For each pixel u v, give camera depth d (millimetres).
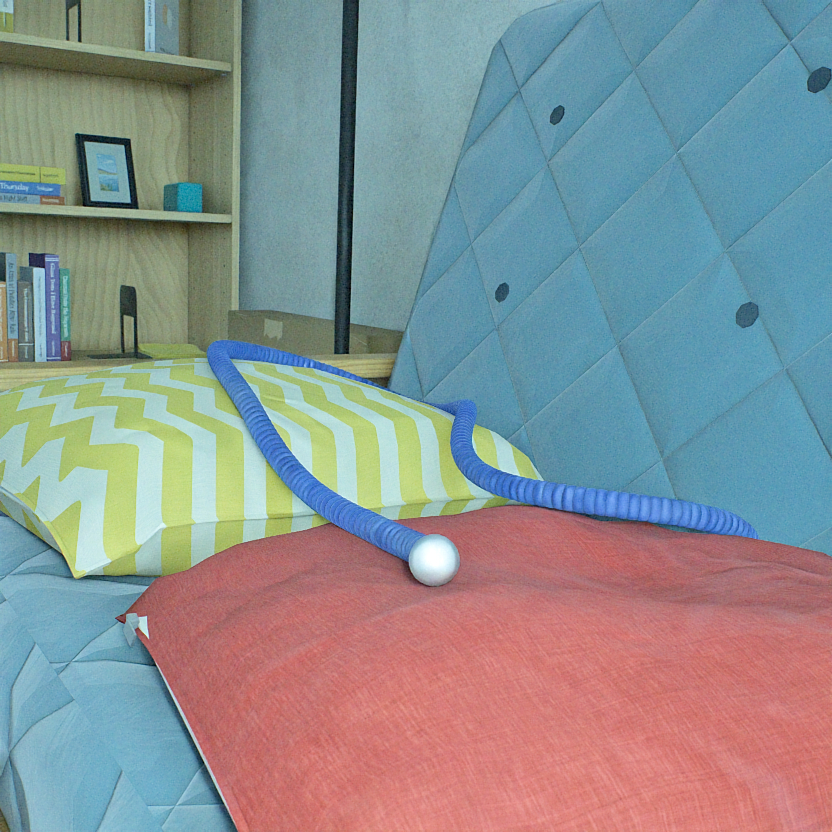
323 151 2144
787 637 447
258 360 1017
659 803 355
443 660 406
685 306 910
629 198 1004
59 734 574
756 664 426
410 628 432
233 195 2391
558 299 1051
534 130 1160
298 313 2284
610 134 1052
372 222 1991
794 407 793
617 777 361
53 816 539
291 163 2273
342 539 620
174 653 532
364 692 397
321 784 361
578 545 628
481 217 1200
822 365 783
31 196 2212
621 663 412
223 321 2476
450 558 474
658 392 909
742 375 840
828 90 845
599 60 1098
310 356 1308
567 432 990
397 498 806
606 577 604
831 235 806
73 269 2509
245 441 749
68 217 2484
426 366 1212
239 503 724
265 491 741
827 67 852
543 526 638
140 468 694
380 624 446
